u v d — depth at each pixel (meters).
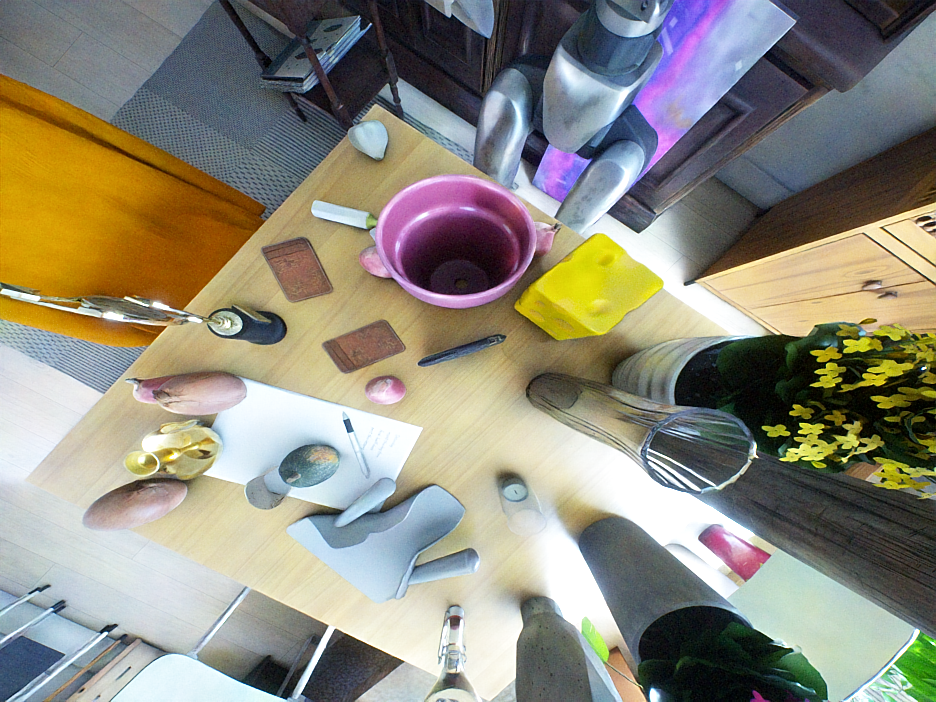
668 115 0.620
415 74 0.913
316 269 0.298
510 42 0.691
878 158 0.730
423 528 0.331
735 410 0.178
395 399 0.280
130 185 0.410
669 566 0.256
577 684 0.240
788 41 0.460
